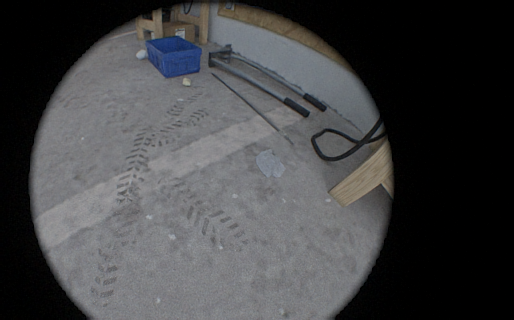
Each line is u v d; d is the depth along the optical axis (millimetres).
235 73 774
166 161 475
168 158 482
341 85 628
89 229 351
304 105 718
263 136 567
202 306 292
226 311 289
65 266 300
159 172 452
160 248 345
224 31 998
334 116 698
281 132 569
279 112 661
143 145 503
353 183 376
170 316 278
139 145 502
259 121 613
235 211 405
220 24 986
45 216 353
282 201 430
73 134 515
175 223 378
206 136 545
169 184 433
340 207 432
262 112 648
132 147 496
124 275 309
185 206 402
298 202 432
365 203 446
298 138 578
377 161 302
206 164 480
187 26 979
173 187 429
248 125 594
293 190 452
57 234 334
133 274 312
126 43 1108
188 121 581
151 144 508
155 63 799
